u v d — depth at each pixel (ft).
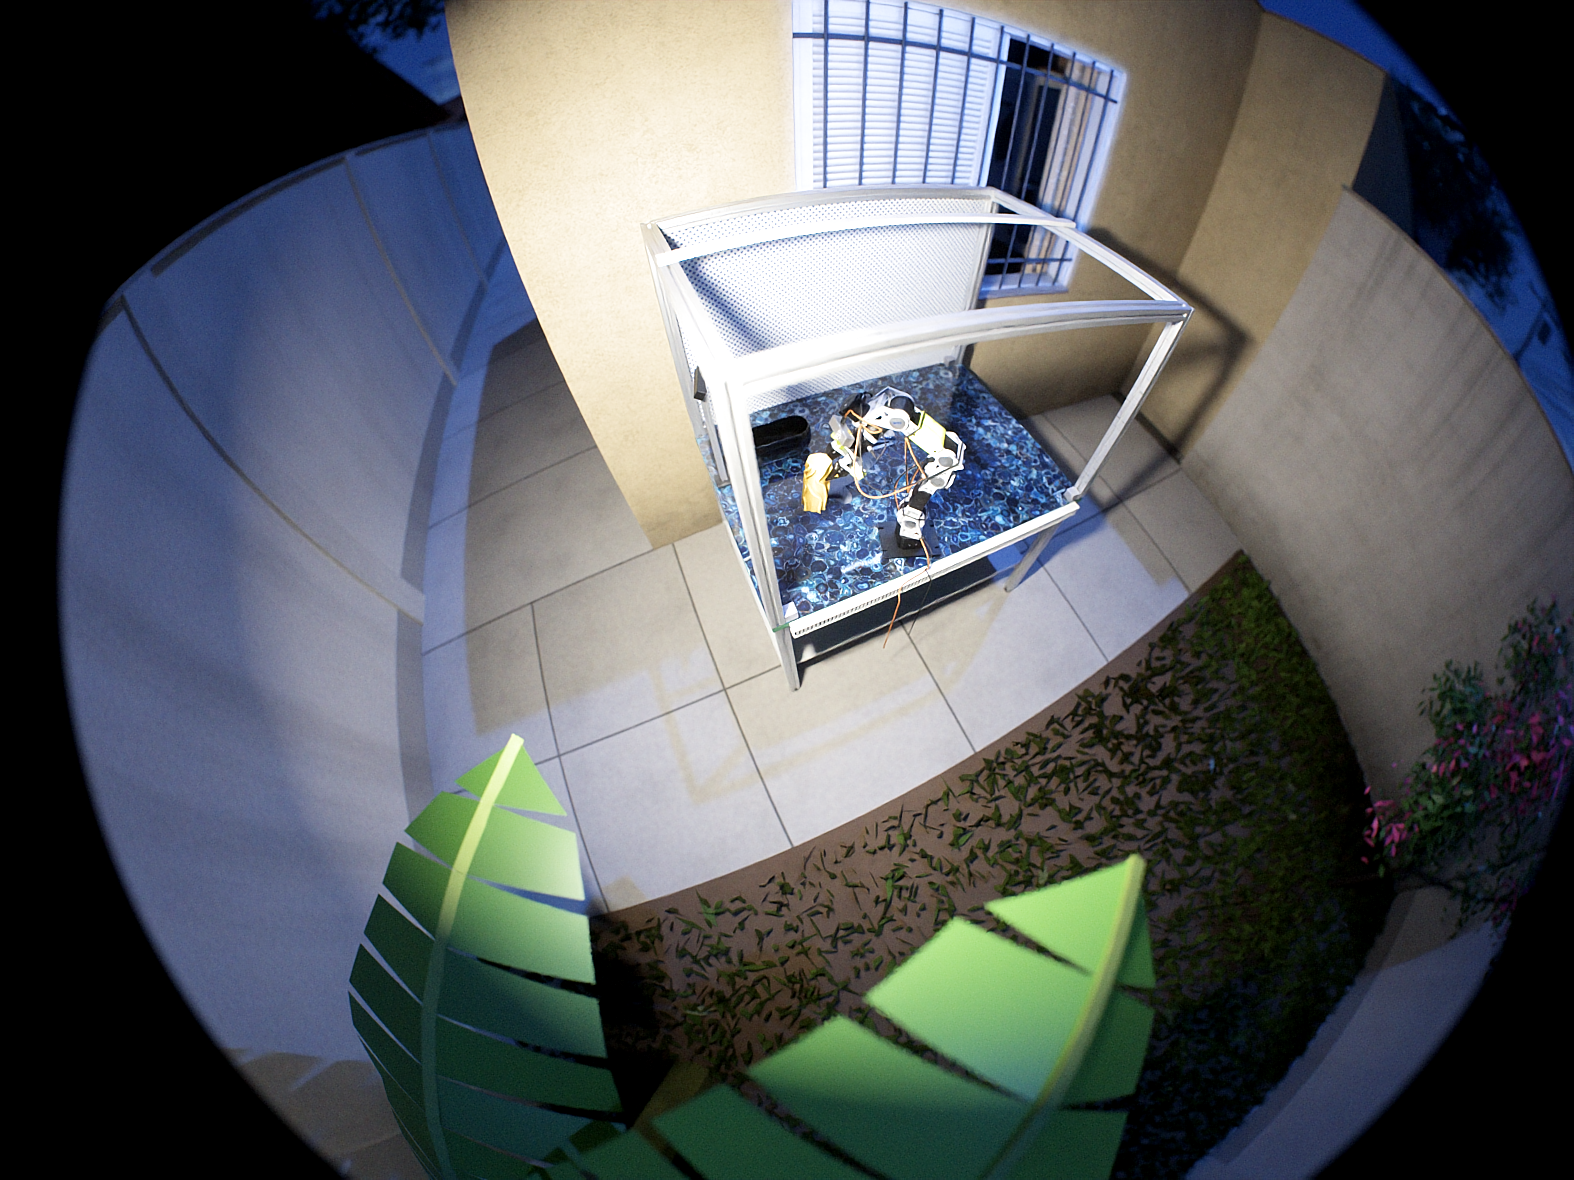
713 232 3.384
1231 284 5.720
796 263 4.005
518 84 1.617
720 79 2.370
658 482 6.205
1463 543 2.290
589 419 4.820
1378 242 2.099
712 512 7.294
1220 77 2.485
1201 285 6.396
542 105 1.897
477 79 1.366
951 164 3.945
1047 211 5.531
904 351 2.050
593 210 2.956
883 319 5.052
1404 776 3.566
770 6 1.838
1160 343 3.003
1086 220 5.085
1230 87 2.619
